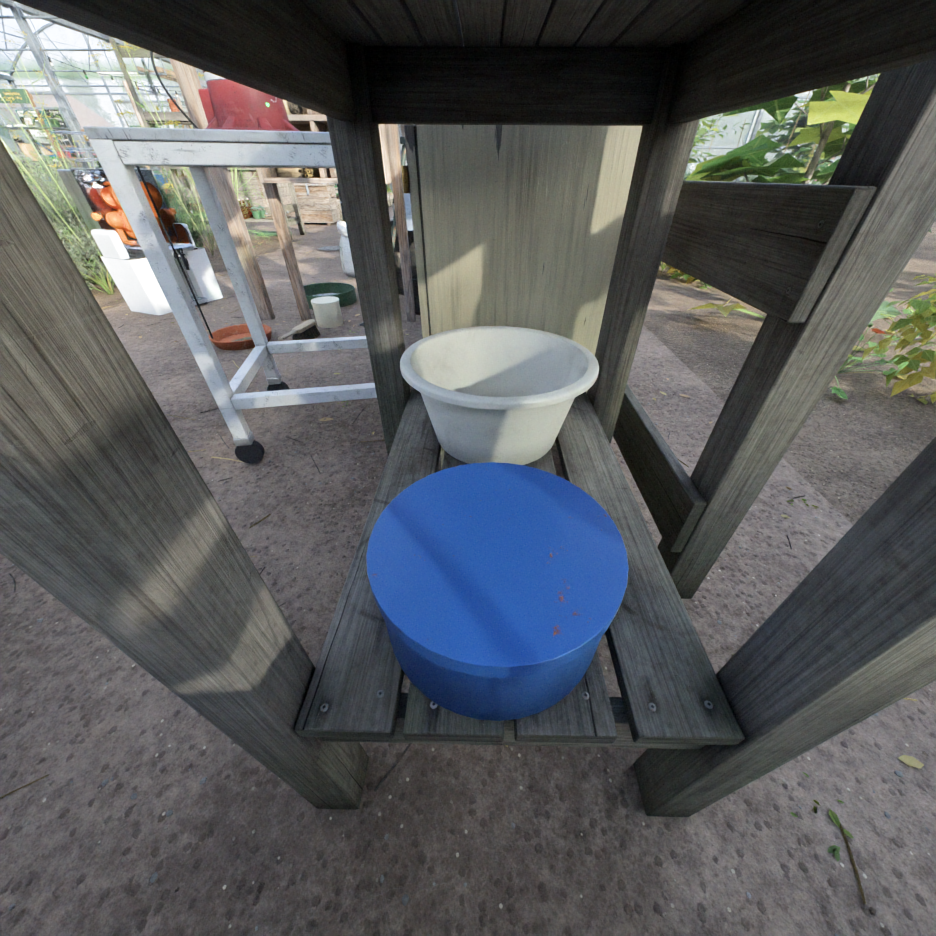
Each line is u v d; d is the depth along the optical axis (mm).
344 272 3172
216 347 1801
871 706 254
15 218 124
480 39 443
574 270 737
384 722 314
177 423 1256
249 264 1963
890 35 223
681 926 421
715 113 414
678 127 496
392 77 484
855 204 345
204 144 667
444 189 660
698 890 442
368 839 475
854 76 257
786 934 417
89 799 503
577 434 664
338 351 1767
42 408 132
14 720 575
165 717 579
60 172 1887
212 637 219
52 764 532
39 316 131
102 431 153
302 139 686
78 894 437
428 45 465
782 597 750
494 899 436
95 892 438
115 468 159
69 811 494
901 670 220
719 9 358
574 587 290
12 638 676
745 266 477
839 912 430
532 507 358
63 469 139
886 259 372
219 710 279
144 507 173
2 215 121
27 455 130
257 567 800
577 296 767
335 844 471
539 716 318
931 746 555
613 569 305
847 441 1196
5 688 610
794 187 404
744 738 308
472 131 612
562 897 438
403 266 1950
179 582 194
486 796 508
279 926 420
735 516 600
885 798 508
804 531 889
